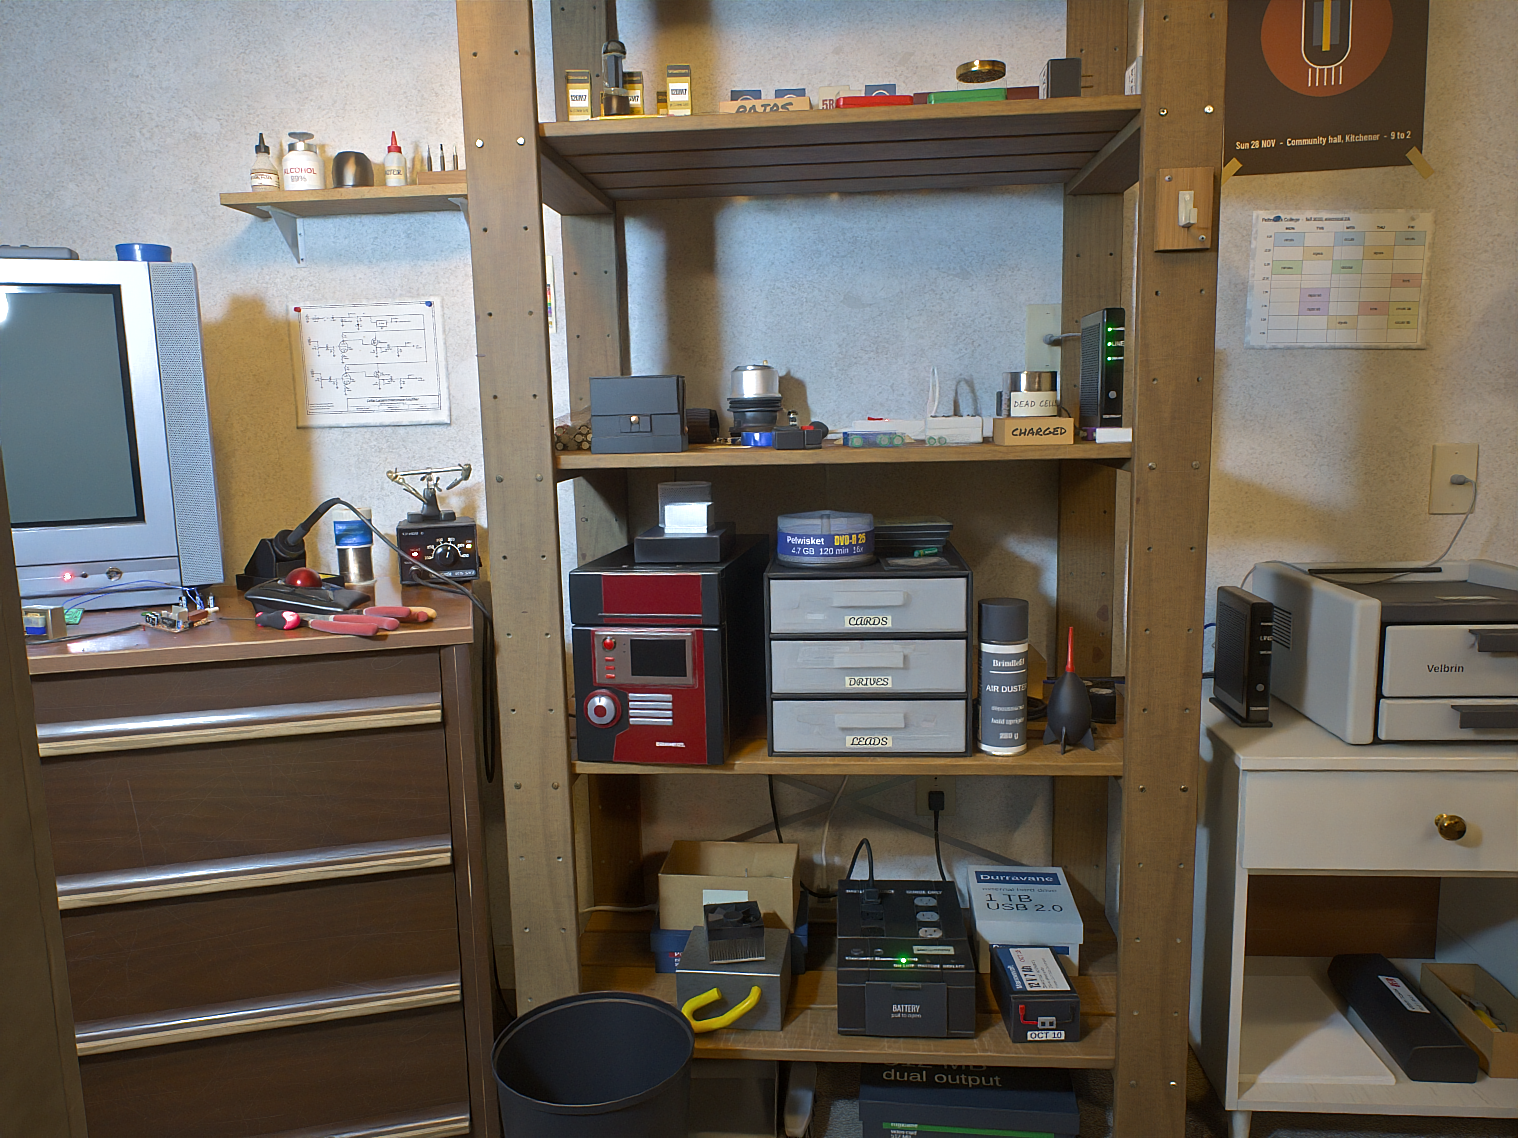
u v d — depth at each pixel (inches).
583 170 61.60
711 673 56.34
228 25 73.00
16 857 3.55
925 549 61.52
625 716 57.50
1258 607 60.29
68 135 74.99
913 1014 60.28
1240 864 58.33
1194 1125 64.56
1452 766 55.87
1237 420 71.54
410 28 72.07
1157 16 50.04
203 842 54.18
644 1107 50.52
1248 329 70.60
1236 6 67.77
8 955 3.51
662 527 63.29
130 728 52.42
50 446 59.64
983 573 74.40
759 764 57.82
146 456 61.02
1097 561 72.10
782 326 73.01
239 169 74.39
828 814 75.84
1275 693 66.37
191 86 73.81
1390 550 71.99
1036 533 73.71
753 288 72.79
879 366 72.89
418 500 76.87
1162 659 54.45
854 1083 69.34
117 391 60.55
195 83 73.75
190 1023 54.86
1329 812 57.22
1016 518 73.66
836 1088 68.88
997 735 57.49
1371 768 56.22
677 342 73.74
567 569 76.74
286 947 55.85
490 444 55.59
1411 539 71.77
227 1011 55.45
